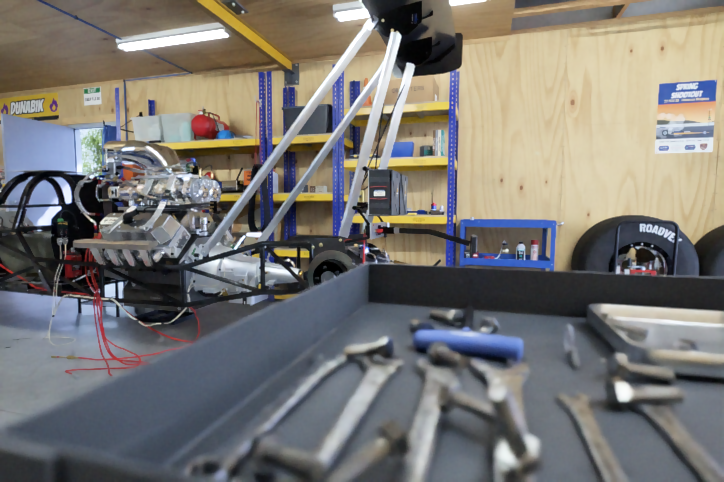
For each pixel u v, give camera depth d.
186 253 2.497
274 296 4.062
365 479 0.191
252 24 3.559
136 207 2.640
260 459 0.191
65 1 3.180
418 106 3.516
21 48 4.112
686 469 0.199
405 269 0.545
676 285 0.456
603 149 3.608
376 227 2.306
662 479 0.192
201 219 2.703
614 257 3.162
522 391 0.285
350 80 4.234
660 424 0.234
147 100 4.998
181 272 2.399
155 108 4.973
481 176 3.925
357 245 2.470
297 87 4.412
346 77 4.244
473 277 0.520
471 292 0.522
